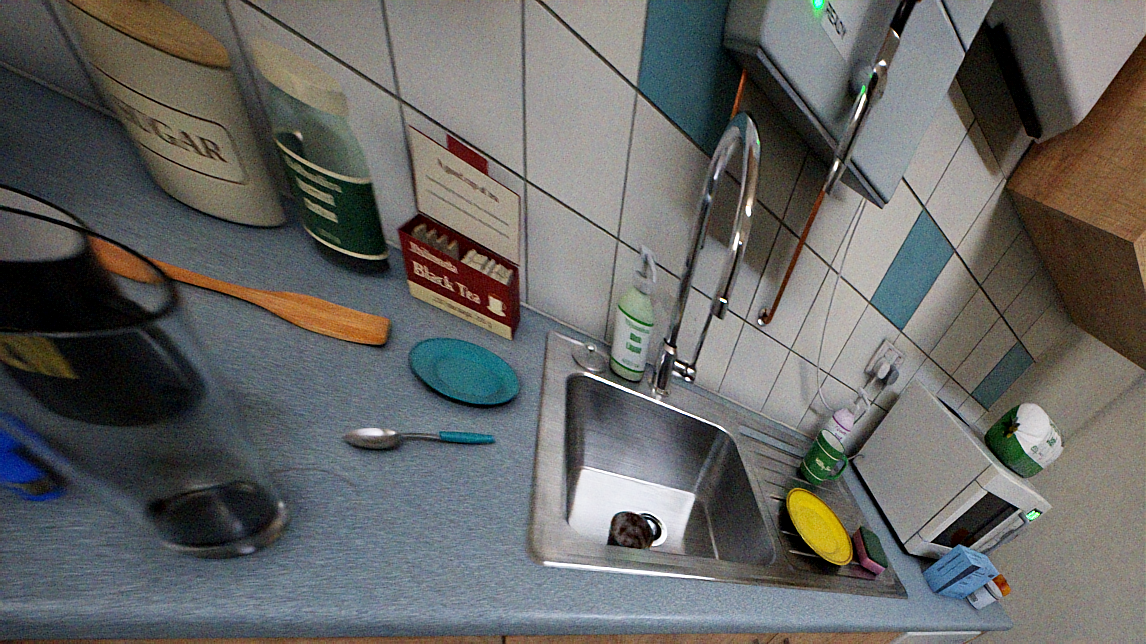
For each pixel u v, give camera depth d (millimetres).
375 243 432
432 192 455
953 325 861
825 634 661
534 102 445
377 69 399
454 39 398
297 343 347
